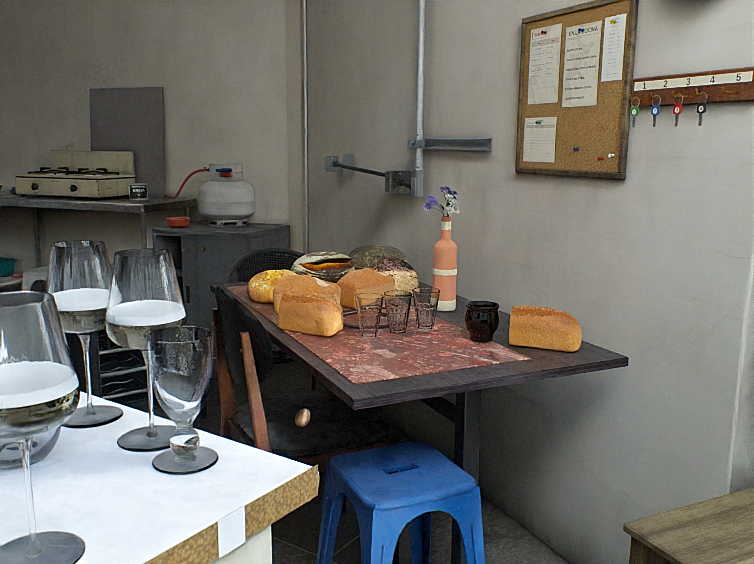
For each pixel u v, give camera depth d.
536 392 2.273
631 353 1.892
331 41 3.566
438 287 2.293
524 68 2.191
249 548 0.723
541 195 2.179
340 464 1.820
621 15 1.821
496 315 1.922
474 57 2.448
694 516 1.520
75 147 4.677
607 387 1.982
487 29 2.368
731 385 1.622
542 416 2.254
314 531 2.356
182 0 4.200
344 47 3.428
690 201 1.686
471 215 2.537
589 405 2.054
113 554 0.615
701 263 1.671
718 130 1.603
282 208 4.196
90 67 4.523
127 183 4.423
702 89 1.617
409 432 3.104
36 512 0.683
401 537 2.325
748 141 1.538
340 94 3.513
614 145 1.877
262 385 3.768
